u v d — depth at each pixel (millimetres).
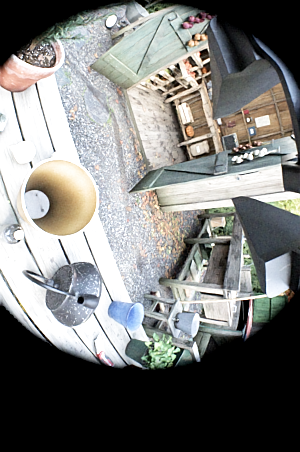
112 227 1634
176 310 1545
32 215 367
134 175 2081
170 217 2684
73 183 369
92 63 1767
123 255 1688
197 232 3656
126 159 1997
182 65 1946
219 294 1711
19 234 262
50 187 386
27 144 342
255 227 101
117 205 1739
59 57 346
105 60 1606
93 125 1651
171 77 2432
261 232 95
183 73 1970
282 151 1183
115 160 1835
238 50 56
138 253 1883
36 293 339
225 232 4390
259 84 78
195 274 2406
